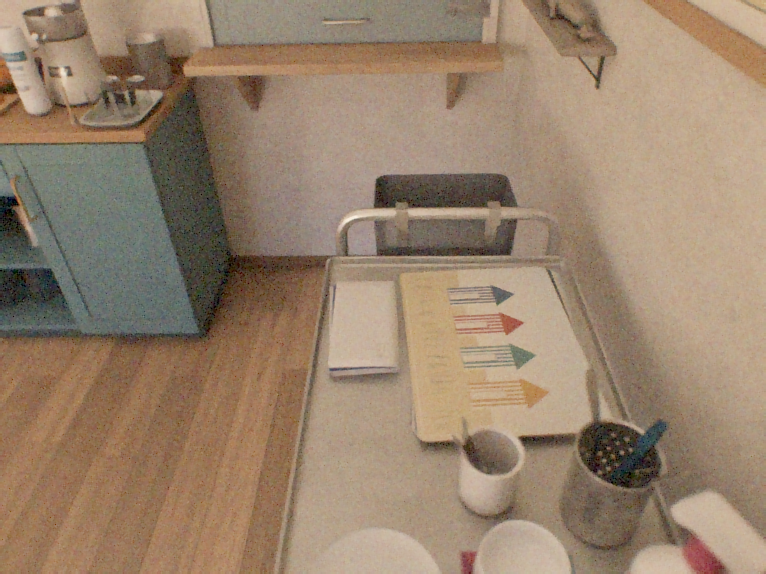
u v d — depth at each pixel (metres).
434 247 1.208
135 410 1.975
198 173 2.133
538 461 0.816
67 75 1.754
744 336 0.722
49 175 1.752
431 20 1.929
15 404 2.006
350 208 2.417
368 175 2.321
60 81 1.761
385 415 0.886
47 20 1.657
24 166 1.735
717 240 0.783
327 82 2.093
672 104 0.912
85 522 1.656
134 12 1.959
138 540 1.611
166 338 2.254
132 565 1.556
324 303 1.091
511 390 0.899
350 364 0.934
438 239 1.196
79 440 1.882
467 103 2.131
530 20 1.905
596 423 0.705
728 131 0.756
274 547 1.588
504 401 0.882
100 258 1.942
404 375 0.949
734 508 0.746
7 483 1.761
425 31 1.951
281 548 0.704
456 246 1.206
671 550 0.541
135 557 1.573
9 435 1.903
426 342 0.986
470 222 1.169
